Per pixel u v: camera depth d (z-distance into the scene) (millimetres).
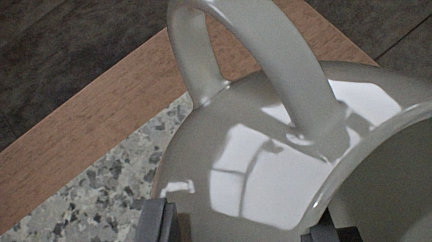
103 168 410
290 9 446
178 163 176
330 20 1344
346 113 141
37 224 399
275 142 147
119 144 416
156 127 417
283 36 135
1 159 426
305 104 138
